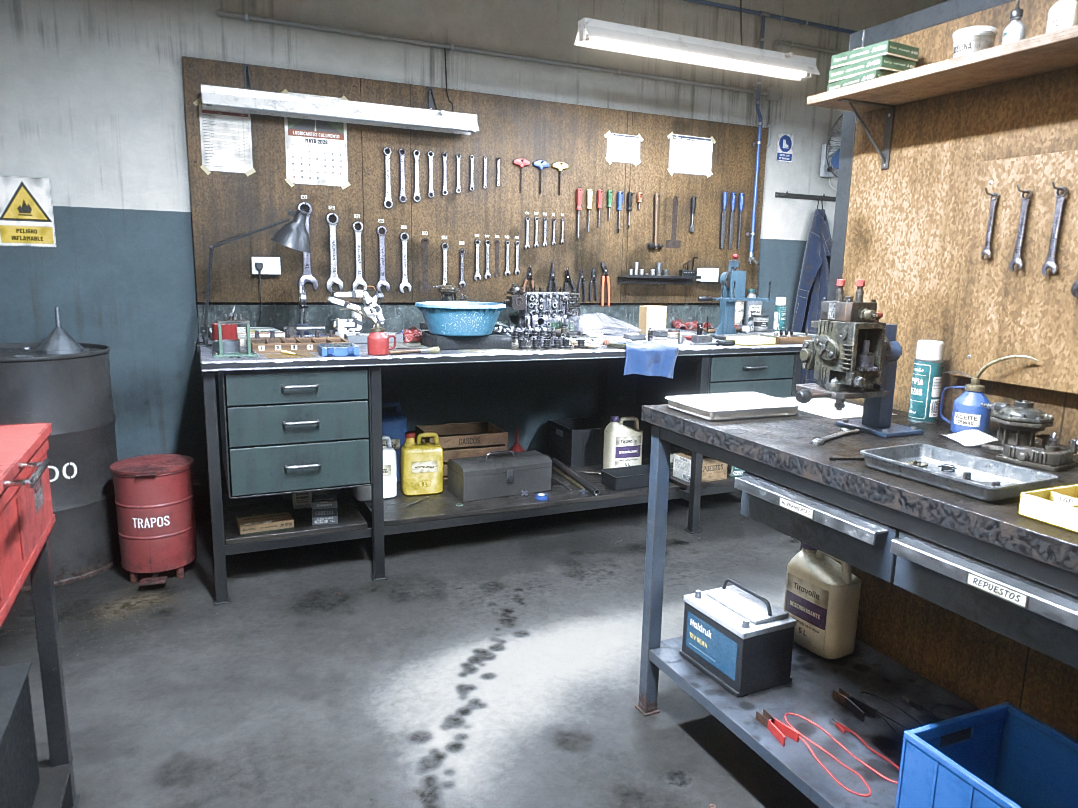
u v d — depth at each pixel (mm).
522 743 2008
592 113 4103
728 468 3942
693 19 4295
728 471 3944
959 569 1185
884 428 1748
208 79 3324
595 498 3531
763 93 4553
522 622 2694
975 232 1783
